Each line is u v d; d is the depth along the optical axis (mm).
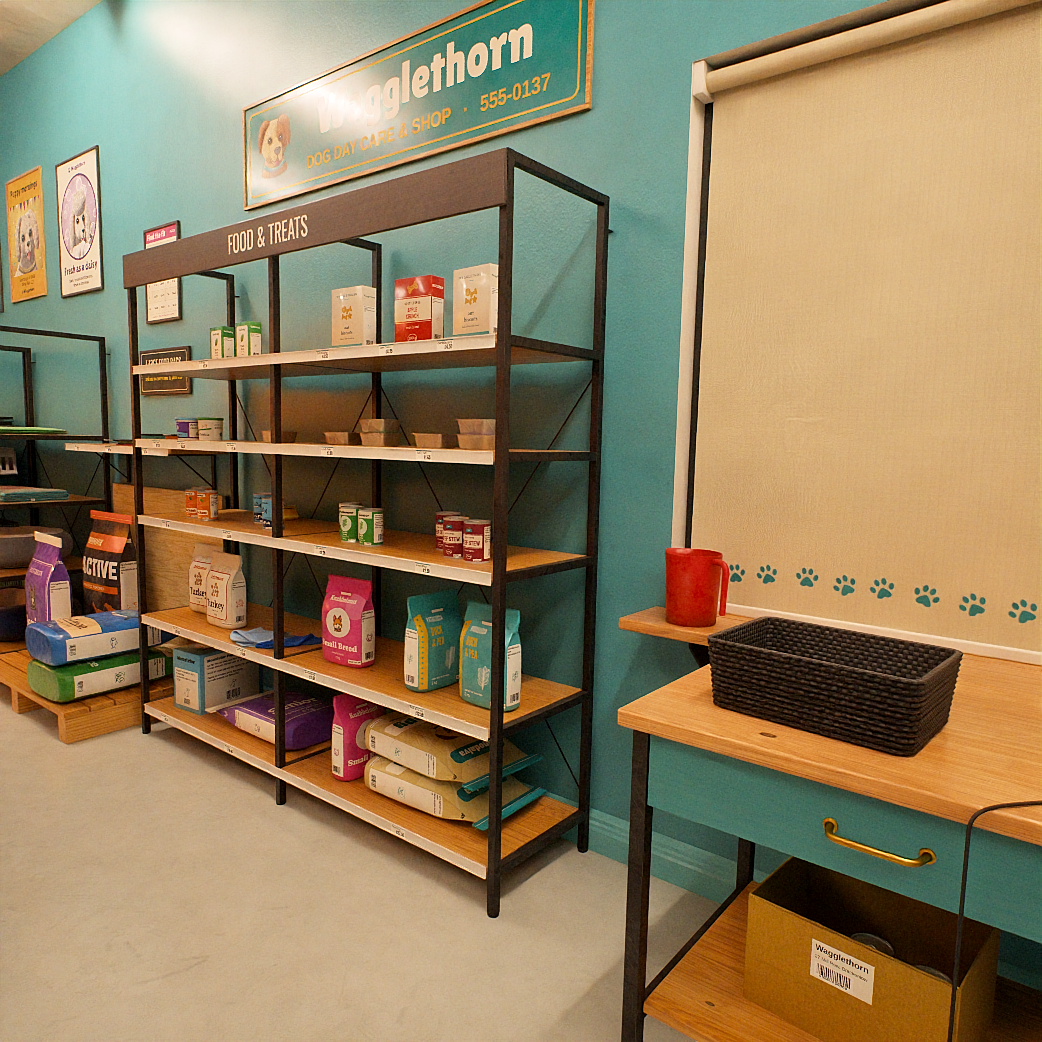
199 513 2882
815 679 1184
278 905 2011
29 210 4578
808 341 1887
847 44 1750
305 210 2219
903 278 1747
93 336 4004
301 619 3044
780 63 1845
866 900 1476
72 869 2155
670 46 1995
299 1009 1649
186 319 3578
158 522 2929
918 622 1773
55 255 4418
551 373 2306
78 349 4319
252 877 2135
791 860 1484
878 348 1788
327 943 1865
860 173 1789
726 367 2021
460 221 2486
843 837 1109
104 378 4064
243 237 2421
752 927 1357
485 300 1953
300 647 2643
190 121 3435
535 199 2296
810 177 1858
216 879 2122
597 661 2278
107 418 4093
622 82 2089
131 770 2792
